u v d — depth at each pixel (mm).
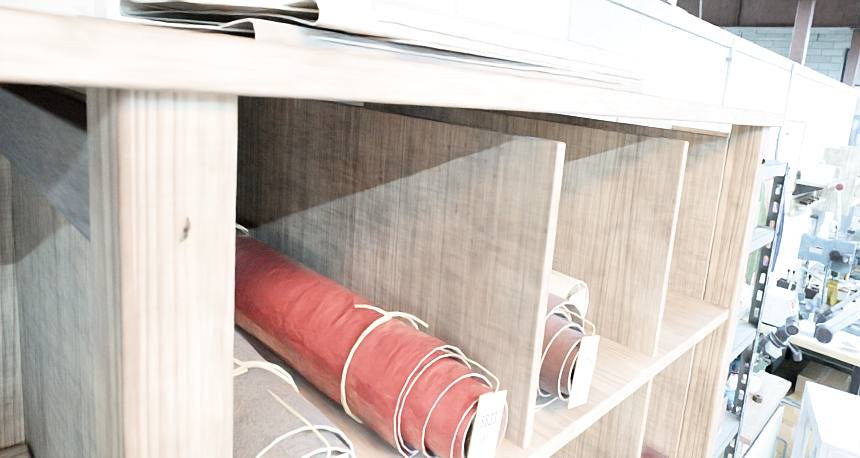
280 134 706
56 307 490
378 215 577
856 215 6859
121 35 175
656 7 1803
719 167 836
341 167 617
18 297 637
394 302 567
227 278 229
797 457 2362
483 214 476
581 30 1517
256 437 322
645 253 652
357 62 243
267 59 212
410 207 541
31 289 574
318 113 643
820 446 1922
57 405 515
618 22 1661
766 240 1650
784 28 5595
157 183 202
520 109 337
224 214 223
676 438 909
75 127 258
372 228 585
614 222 678
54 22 162
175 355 218
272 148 723
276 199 724
